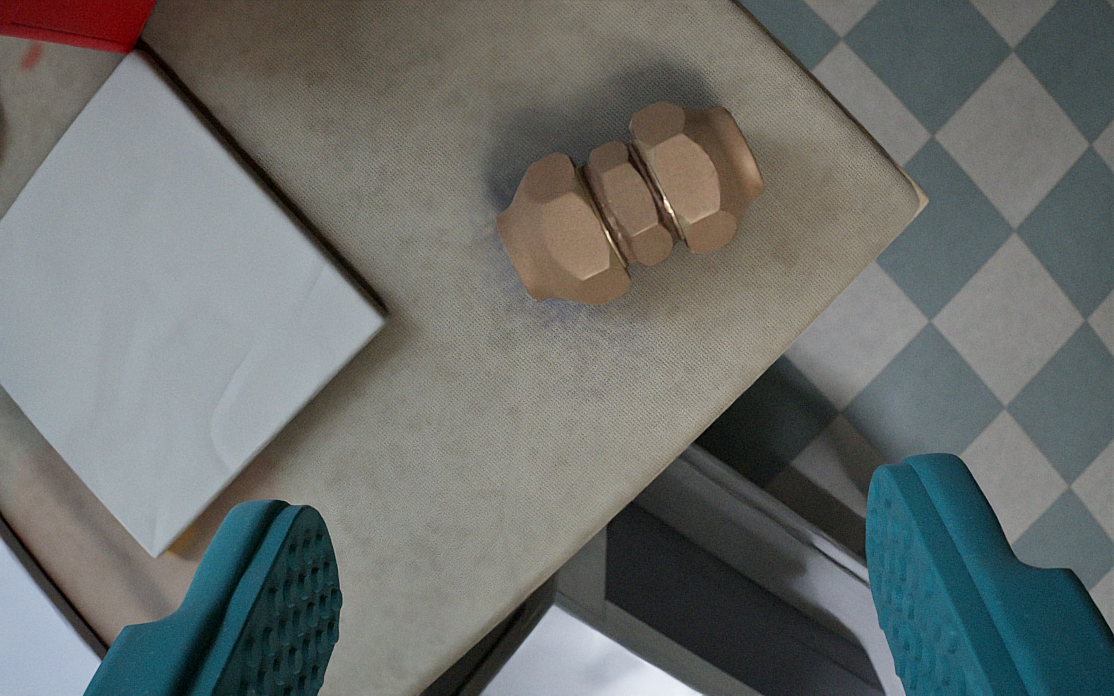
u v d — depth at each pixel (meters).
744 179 0.243
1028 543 1.204
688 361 0.285
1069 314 1.140
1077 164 1.101
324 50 0.272
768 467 1.201
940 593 0.083
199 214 0.274
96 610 0.315
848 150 0.270
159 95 0.267
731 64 0.267
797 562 1.065
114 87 0.267
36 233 0.278
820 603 1.074
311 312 0.278
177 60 0.275
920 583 0.088
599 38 0.268
